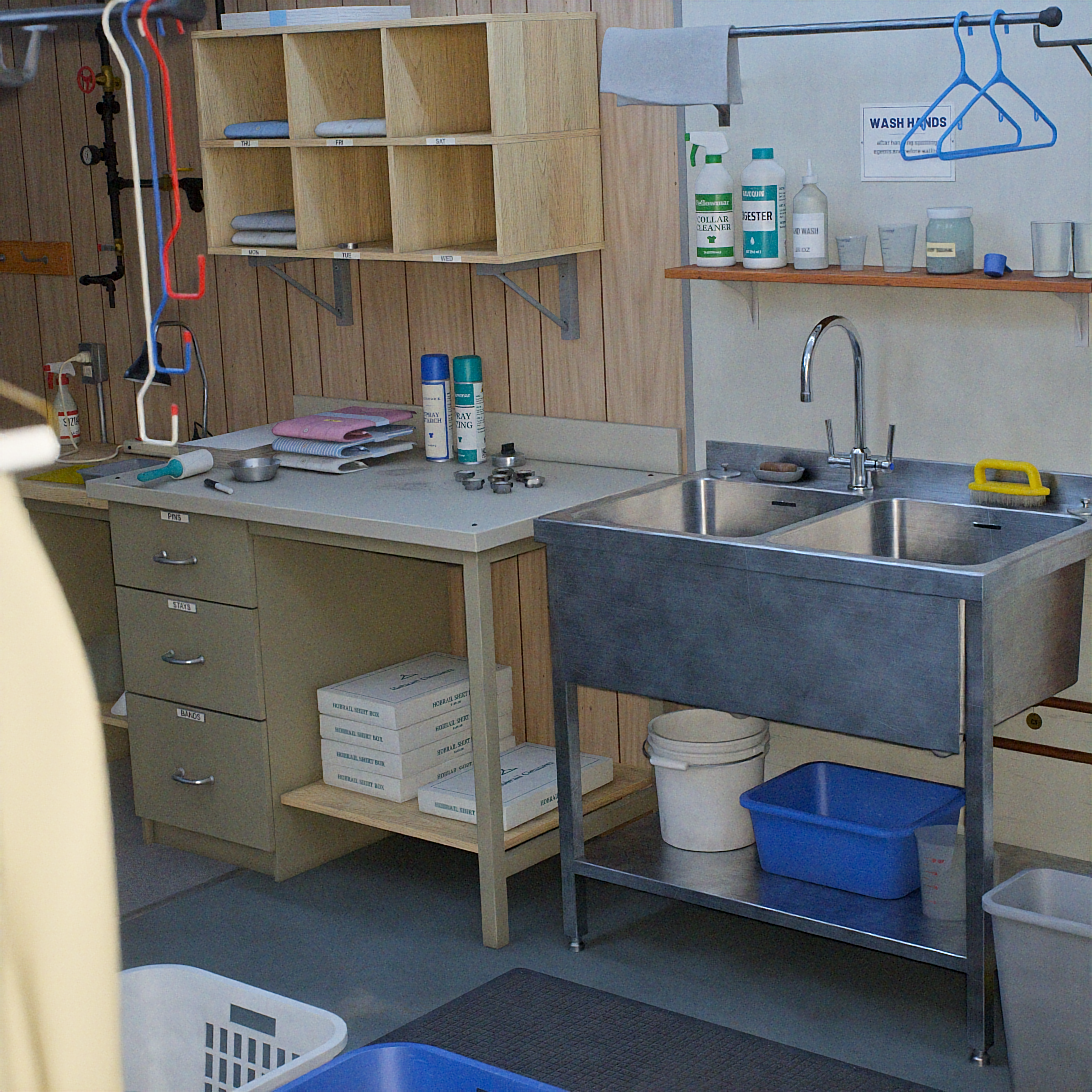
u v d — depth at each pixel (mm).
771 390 4648
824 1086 3889
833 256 4489
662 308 4787
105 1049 1045
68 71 5878
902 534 4384
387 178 5146
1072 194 4134
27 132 6035
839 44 4386
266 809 4938
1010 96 4175
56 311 6106
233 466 5005
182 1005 3747
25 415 6284
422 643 5272
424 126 4797
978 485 4287
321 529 4599
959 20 3872
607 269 4862
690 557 4114
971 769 3841
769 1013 4205
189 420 5841
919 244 4358
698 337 4741
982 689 3796
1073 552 3976
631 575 4220
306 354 5513
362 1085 3399
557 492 4686
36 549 999
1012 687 3949
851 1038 4085
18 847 1026
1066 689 4342
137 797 5227
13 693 1018
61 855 1022
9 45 6012
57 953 1026
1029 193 4189
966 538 4296
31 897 1025
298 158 4925
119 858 5189
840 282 4291
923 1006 4206
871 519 4356
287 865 5002
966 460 4385
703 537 4097
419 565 5236
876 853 4173
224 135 5141
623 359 4882
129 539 5061
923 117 3806
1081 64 4074
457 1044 4118
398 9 4954
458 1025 4199
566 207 4731
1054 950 3687
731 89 4225
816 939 4540
